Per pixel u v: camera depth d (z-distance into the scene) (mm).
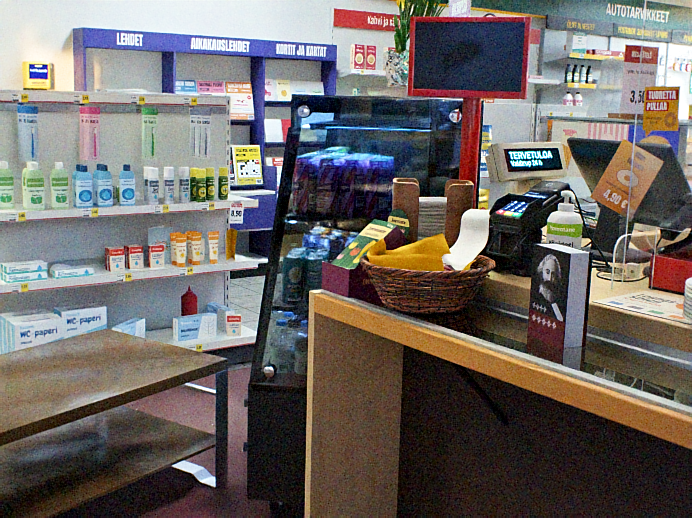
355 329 2167
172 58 6050
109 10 5926
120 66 6018
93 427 3069
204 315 4322
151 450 2888
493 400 2024
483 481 2073
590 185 2358
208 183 4267
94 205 3972
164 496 2926
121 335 3197
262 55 6445
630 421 1388
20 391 2569
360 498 2268
